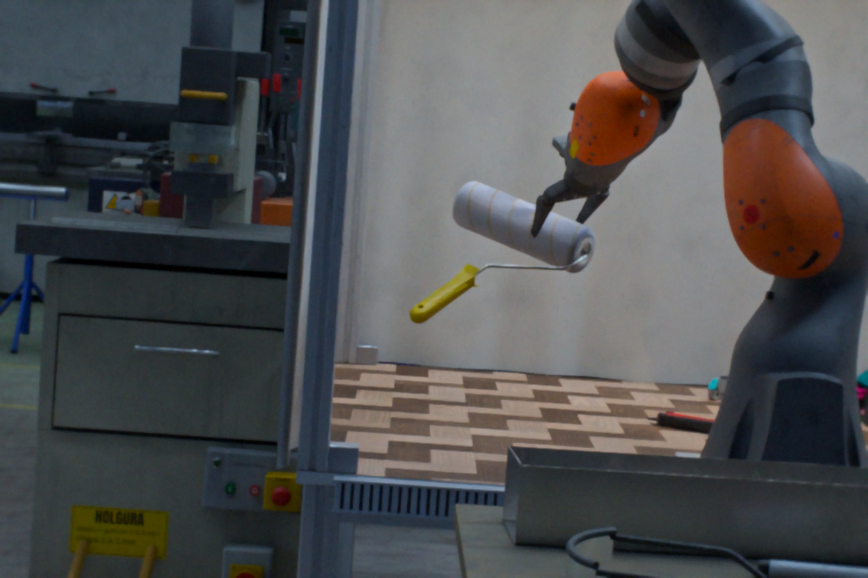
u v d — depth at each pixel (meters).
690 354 4.169
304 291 3.017
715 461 2.006
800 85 2.960
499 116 4.134
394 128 4.138
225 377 4.374
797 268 2.901
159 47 11.998
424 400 3.648
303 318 3.023
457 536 1.964
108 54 12.000
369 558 5.794
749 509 1.900
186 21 11.987
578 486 1.887
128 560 4.413
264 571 4.353
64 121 13.005
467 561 1.804
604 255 4.164
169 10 11.982
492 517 2.015
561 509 1.888
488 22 4.114
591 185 3.435
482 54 4.119
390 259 4.163
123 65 12.005
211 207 4.550
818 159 2.908
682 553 1.899
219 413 4.380
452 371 4.101
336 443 2.867
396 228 4.159
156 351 4.327
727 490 1.897
